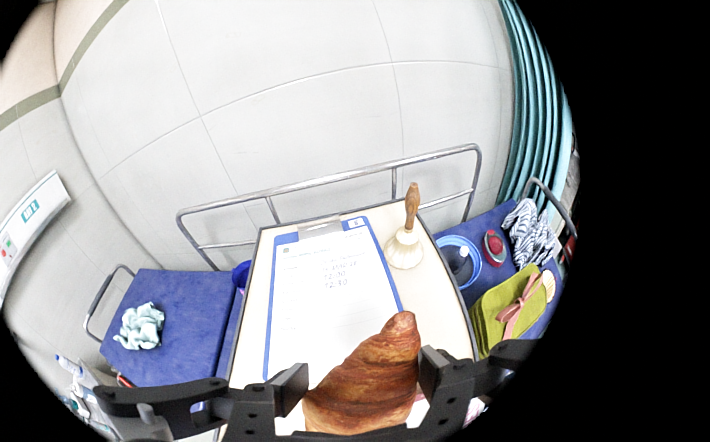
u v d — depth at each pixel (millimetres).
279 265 381
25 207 260
